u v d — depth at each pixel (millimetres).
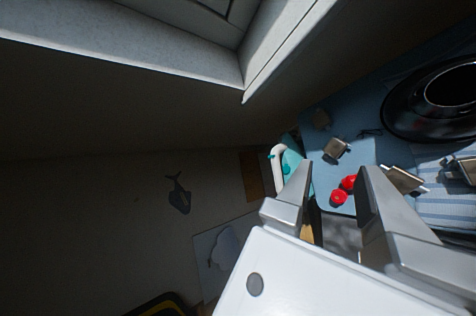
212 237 765
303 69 278
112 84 213
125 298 504
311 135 381
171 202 710
